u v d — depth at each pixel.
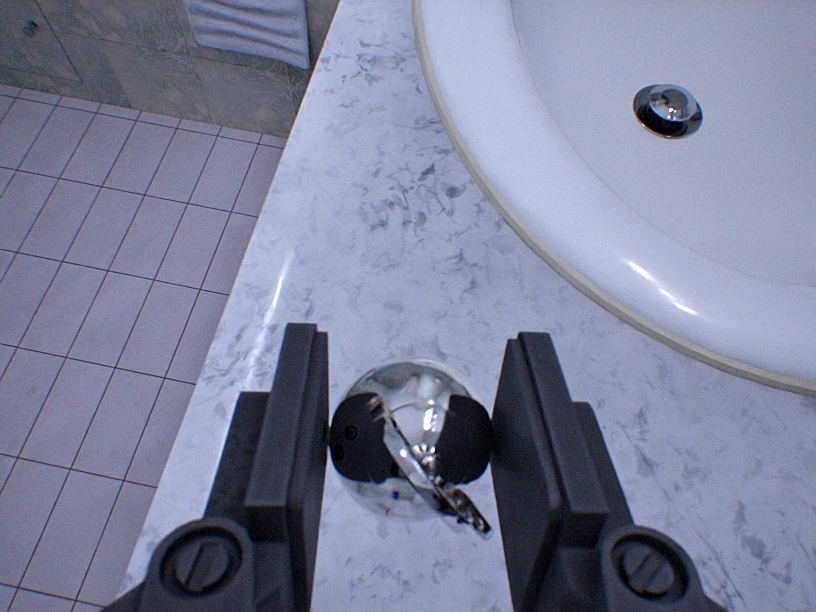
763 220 0.453
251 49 1.210
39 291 1.254
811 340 0.277
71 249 1.300
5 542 1.047
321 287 0.289
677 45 0.564
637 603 0.072
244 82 1.319
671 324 0.281
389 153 0.325
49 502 1.079
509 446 0.106
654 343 0.284
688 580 0.075
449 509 0.092
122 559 1.045
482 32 0.352
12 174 1.376
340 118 0.334
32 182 1.369
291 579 0.087
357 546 0.240
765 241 0.432
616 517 0.088
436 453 0.105
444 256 0.299
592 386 0.274
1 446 1.116
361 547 0.240
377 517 0.245
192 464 0.250
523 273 0.297
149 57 1.308
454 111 0.331
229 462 0.091
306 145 0.325
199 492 0.246
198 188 1.384
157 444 1.131
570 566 0.081
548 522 0.082
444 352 0.277
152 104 1.444
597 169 0.478
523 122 0.324
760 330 0.278
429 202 0.313
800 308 0.283
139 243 1.314
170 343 1.219
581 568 0.081
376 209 0.309
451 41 0.349
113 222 1.334
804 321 0.280
